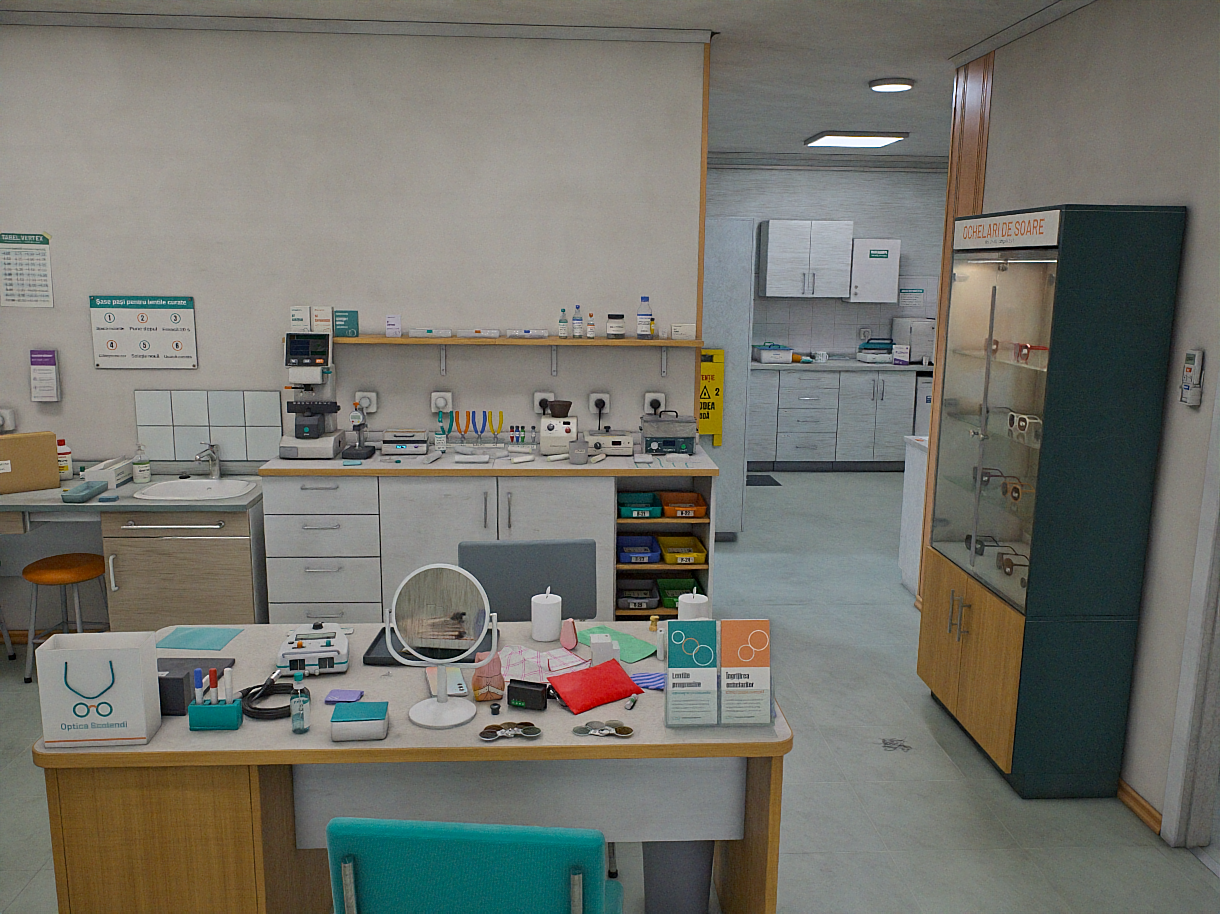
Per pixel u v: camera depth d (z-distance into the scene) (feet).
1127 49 10.514
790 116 20.800
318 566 12.700
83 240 13.481
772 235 26.859
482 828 4.843
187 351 13.807
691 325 13.672
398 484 12.564
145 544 12.546
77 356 13.759
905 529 17.486
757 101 18.987
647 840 7.569
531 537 12.791
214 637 8.163
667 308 14.106
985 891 8.950
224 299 13.731
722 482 20.056
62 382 13.812
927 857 9.457
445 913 4.965
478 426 14.262
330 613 12.824
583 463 12.880
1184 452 9.551
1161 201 9.920
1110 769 10.505
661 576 14.608
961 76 14.798
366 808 7.388
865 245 27.249
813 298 28.304
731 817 7.574
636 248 13.926
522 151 13.596
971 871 9.245
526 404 14.243
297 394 13.237
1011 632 10.314
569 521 12.781
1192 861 9.448
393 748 6.369
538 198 13.724
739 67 15.797
